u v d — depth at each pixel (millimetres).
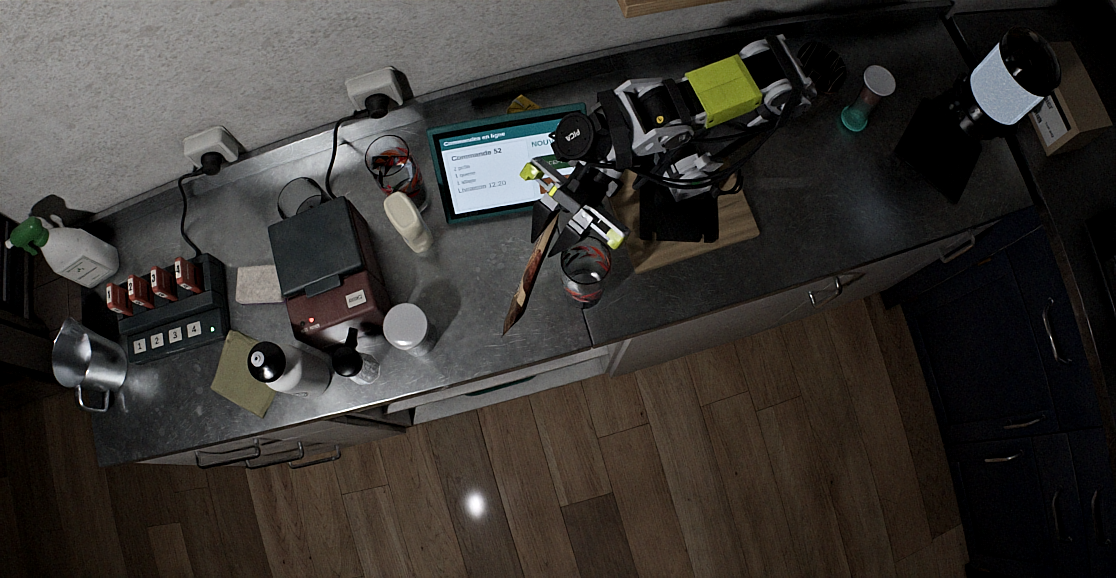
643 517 1813
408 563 1770
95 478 1803
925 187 1123
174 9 693
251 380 1021
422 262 1082
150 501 1792
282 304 1061
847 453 1854
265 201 1114
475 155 1021
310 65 924
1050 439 1222
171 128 927
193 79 841
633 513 1816
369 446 1866
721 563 1771
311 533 1788
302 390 936
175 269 1017
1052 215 1090
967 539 1650
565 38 1070
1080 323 1054
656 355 1574
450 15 925
